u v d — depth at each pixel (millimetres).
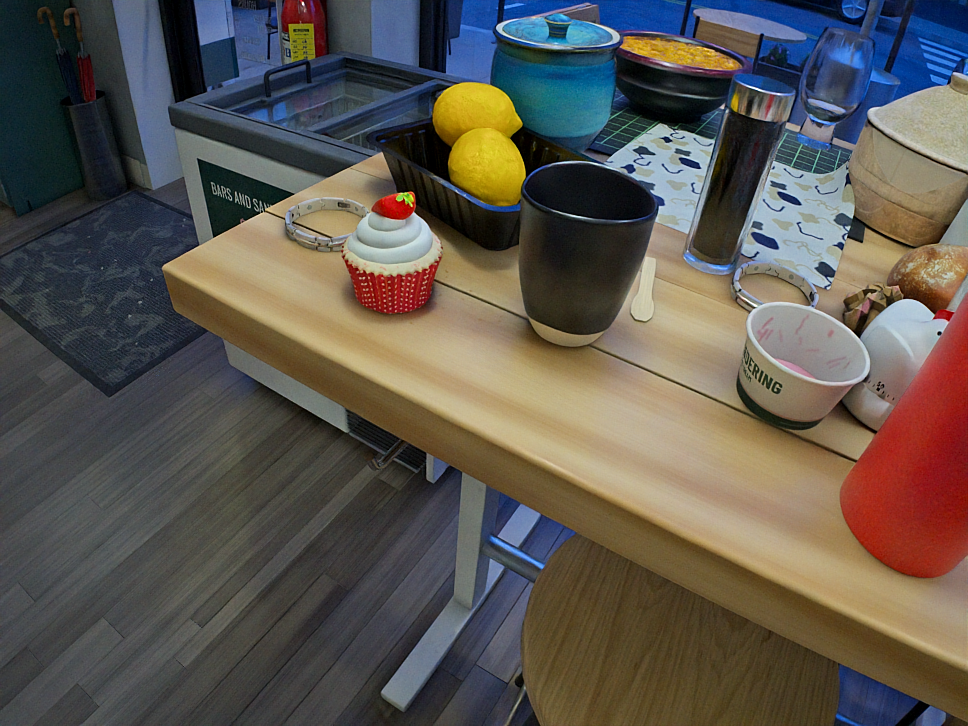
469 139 500
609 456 341
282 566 1409
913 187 539
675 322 441
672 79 694
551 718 515
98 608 1270
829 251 544
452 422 357
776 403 356
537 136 560
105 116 2489
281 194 1231
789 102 401
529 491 354
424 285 421
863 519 301
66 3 2299
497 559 1155
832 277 508
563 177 393
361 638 1295
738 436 359
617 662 557
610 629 582
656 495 323
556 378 386
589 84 562
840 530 311
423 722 1170
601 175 391
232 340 448
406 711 1185
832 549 301
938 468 254
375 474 1637
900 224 566
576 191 401
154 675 1178
